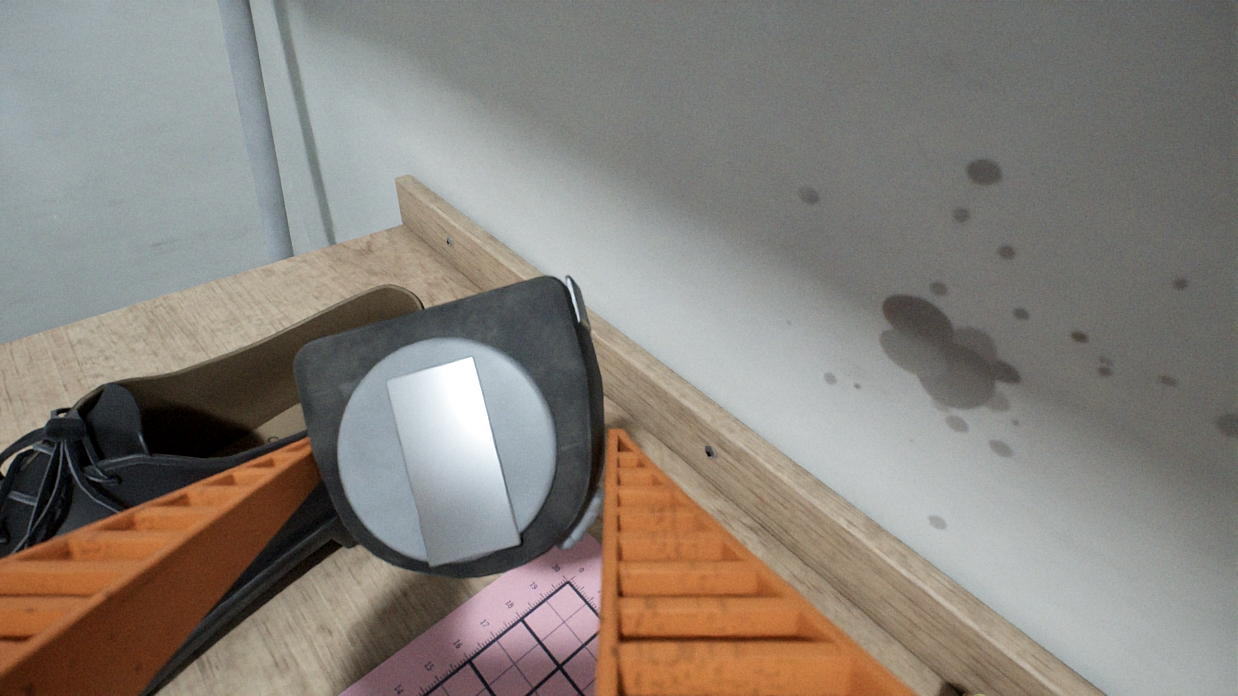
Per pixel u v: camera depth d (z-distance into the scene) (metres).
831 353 0.246
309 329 0.273
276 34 0.577
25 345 0.349
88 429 0.202
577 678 0.234
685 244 0.282
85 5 0.545
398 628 0.246
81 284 0.656
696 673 0.077
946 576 0.241
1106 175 0.157
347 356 0.145
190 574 0.106
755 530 0.296
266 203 0.571
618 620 0.086
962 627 0.230
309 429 0.146
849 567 0.263
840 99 0.201
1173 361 0.163
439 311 0.145
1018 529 0.216
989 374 0.201
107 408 0.201
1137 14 0.141
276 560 0.240
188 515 0.115
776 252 0.246
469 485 0.138
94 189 0.620
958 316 0.201
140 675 0.095
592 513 0.148
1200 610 0.183
